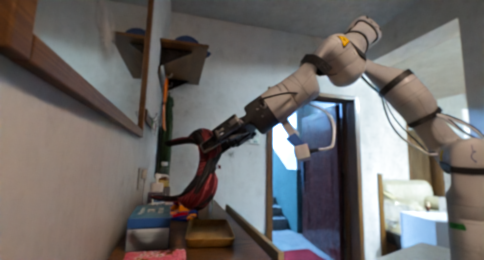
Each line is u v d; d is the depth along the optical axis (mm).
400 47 2252
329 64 461
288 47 2614
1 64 200
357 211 2591
